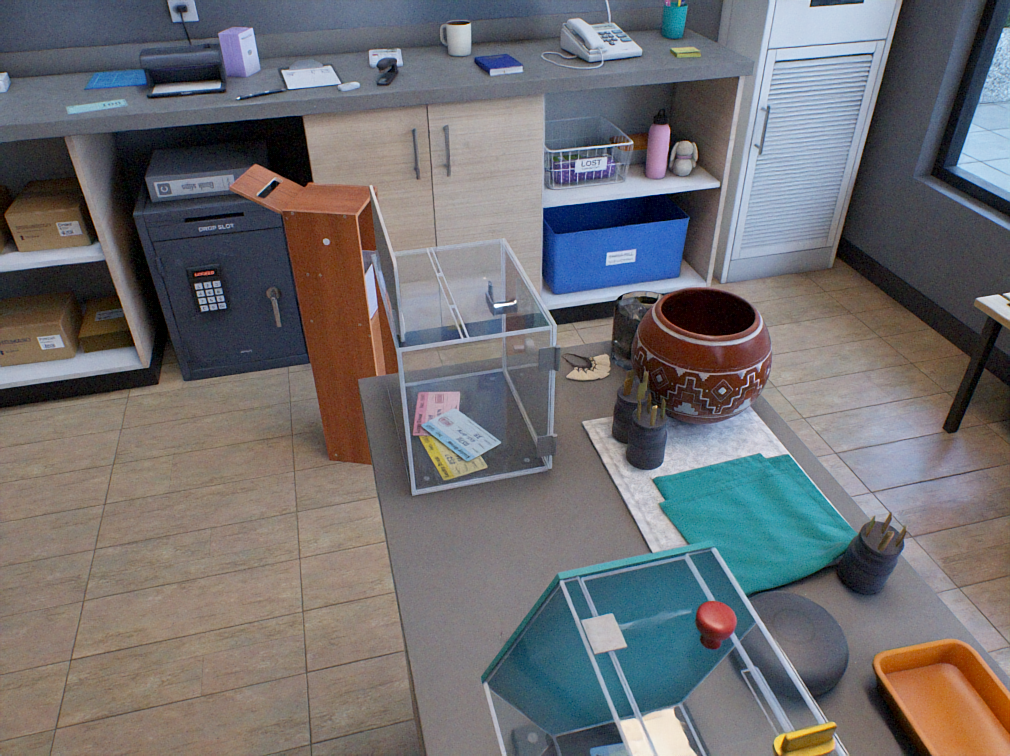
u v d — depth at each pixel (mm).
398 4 2516
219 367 2607
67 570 1959
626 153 2760
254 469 2253
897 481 2177
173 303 2441
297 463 2272
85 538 2046
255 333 2570
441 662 709
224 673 1718
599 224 3088
